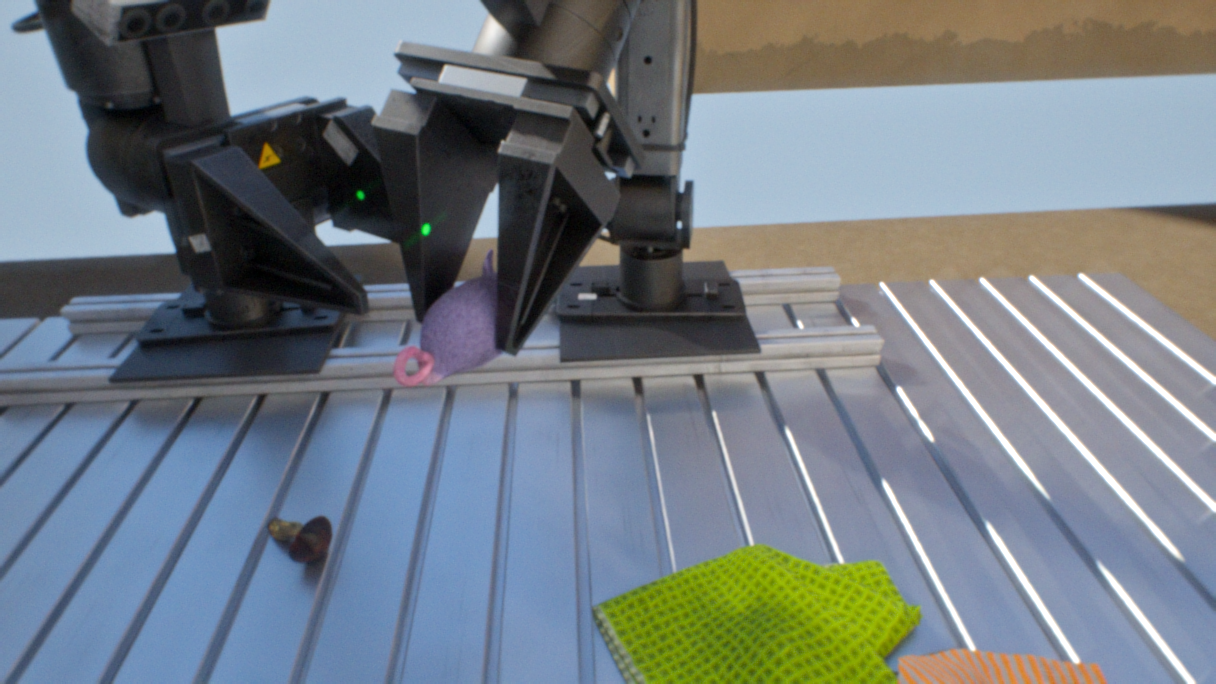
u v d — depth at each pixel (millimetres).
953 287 886
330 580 554
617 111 318
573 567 545
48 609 522
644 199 687
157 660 487
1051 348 775
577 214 349
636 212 690
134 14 343
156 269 2686
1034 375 734
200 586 537
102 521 592
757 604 492
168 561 561
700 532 571
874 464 632
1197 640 485
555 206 339
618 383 736
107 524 589
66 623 512
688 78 692
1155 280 2481
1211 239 2733
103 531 584
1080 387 716
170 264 2718
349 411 706
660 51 632
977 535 563
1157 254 2639
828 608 476
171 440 685
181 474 636
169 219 374
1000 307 845
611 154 353
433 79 328
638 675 466
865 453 649
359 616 513
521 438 668
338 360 724
